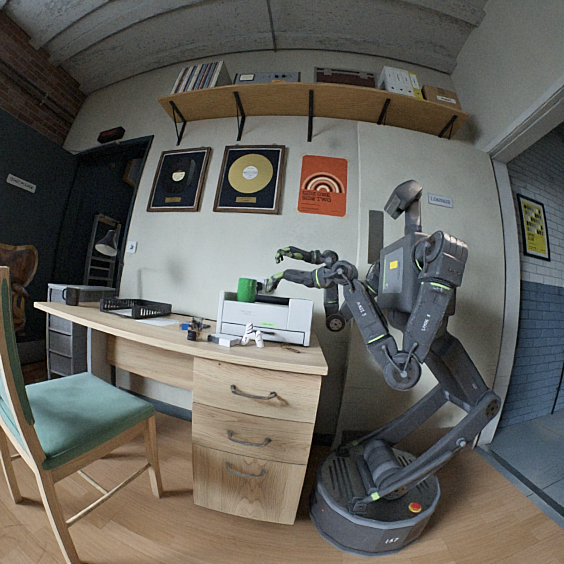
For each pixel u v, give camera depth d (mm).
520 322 1154
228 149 1447
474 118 1171
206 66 1238
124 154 1702
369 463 674
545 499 317
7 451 325
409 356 455
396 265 686
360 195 1171
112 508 493
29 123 1233
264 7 1102
